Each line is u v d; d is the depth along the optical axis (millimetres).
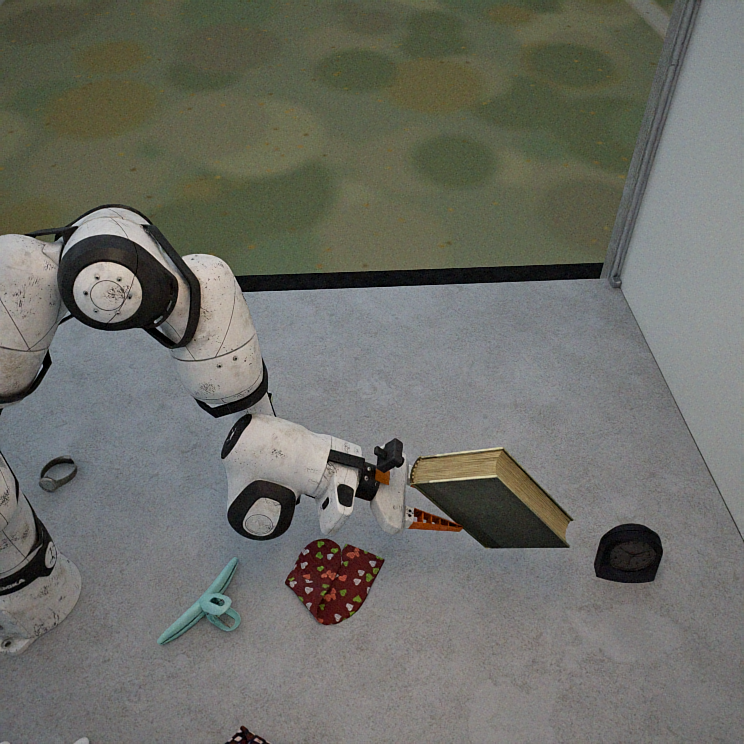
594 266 3006
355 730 1005
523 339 1570
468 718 1015
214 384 905
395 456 981
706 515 1251
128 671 1064
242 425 985
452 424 1398
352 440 1370
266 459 974
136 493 1286
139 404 1438
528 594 1147
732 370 1226
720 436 1274
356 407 1430
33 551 1035
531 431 1385
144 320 809
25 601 1057
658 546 1115
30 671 1066
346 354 1538
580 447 1357
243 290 2902
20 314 814
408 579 1165
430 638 1096
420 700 1033
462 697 1035
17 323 817
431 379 1485
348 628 1108
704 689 1044
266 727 1008
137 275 776
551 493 1283
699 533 1226
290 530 1231
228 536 1223
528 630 1105
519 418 1408
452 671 1061
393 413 1419
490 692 1040
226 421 1405
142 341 1569
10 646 1084
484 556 1195
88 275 761
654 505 1265
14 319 813
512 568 1179
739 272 1193
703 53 1284
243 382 919
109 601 1142
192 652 1083
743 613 1125
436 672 1060
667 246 1446
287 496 996
